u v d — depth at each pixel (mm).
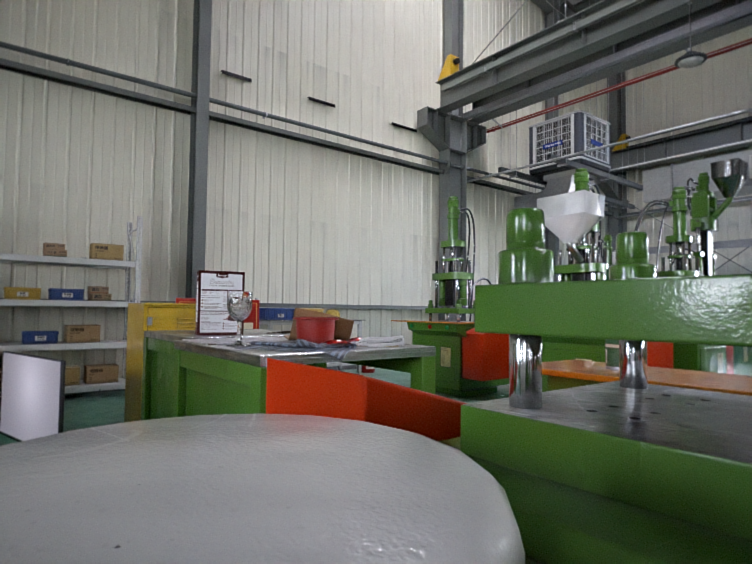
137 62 6160
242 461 228
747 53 11149
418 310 8911
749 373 6694
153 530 165
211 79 6721
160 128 6319
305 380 798
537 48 7193
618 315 499
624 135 12495
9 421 3321
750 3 5898
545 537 435
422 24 9170
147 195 6203
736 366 6404
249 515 177
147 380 2533
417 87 9049
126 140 6074
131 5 6152
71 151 5719
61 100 5673
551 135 9372
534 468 550
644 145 12164
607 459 487
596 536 403
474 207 9900
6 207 5338
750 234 10983
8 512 178
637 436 483
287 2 7476
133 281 6078
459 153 9393
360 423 336
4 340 5296
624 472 474
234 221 6878
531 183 11075
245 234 6970
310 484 207
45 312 5524
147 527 167
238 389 1458
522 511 455
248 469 219
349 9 8171
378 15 8541
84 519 172
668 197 7891
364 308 7978
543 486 517
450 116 9181
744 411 613
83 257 5297
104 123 5933
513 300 597
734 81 11338
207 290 2225
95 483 203
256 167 7081
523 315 586
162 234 6298
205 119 6377
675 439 473
